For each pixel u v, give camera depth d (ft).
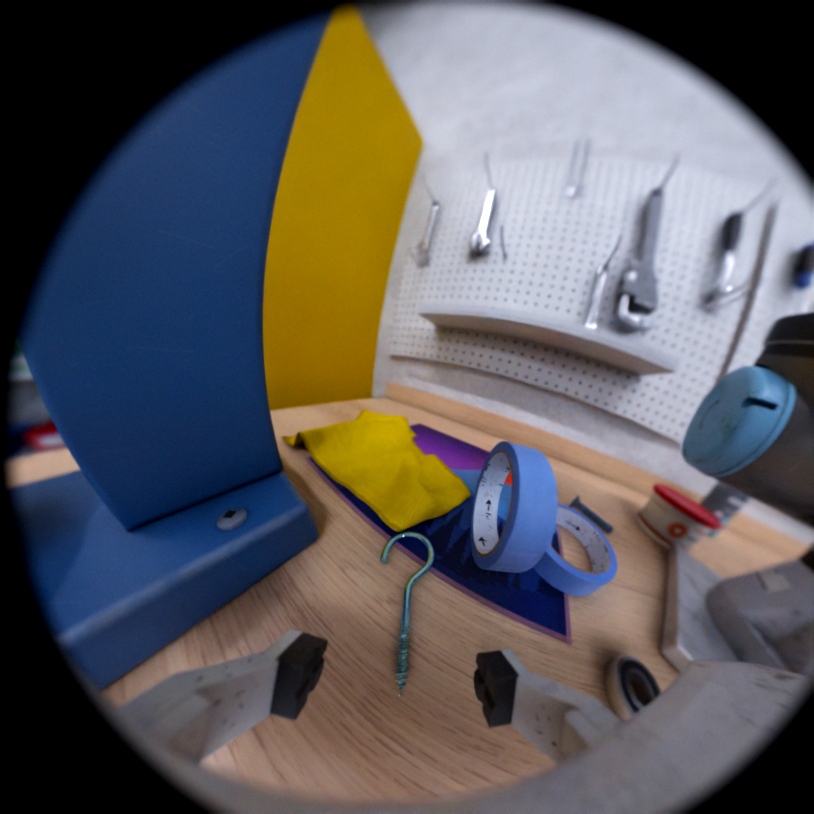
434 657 0.173
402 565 0.319
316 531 0.295
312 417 0.906
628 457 0.999
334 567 0.268
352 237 0.939
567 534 0.492
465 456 0.910
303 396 1.253
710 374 0.536
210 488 0.172
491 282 1.048
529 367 1.136
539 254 0.833
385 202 0.938
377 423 0.866
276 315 0.808
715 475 0.182
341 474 0.529
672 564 0.325
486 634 0.216
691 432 0.268
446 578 0.311
